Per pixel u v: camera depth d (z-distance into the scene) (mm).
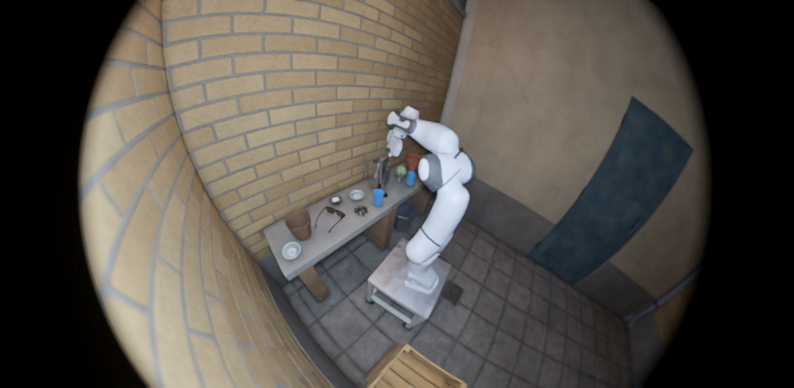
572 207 1093
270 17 315
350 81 741
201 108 299
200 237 259
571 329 778
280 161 663
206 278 203
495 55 1109
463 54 1291
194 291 141
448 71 1400
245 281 431
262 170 605
